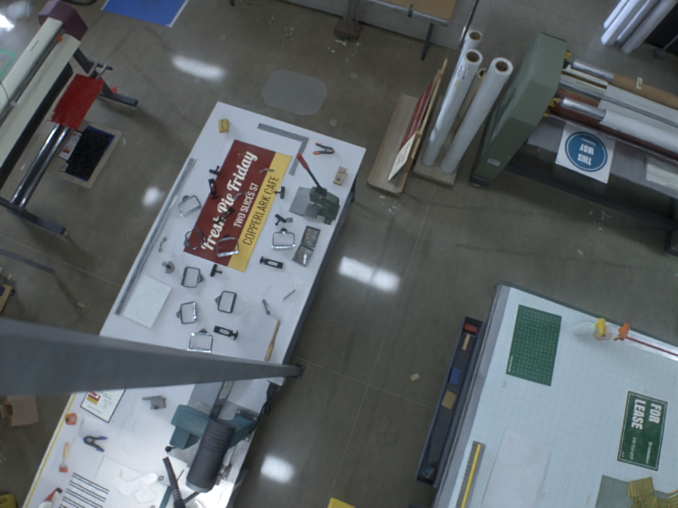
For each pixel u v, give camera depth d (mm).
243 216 2918
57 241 3769
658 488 2372
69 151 3674
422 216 3837
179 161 3989
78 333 503
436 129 3293
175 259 2834
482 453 2442
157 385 690
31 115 3071
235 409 2572
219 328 2697
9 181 3940
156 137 4062
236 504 3180
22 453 3259
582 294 3639
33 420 3282
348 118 4116
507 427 2486
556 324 2653
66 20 3092
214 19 4469
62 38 3197
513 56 4339
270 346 2643
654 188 2891
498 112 3416
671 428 2469
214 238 2874
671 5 3692
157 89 4218
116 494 2426
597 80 3141
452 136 3929
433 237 3782
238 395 2595
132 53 4350
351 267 3706
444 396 2721
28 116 3058
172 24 4454
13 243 3763
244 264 2822
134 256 3730
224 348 2674
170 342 2682
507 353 2607
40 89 3099
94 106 4168
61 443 2503
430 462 2612
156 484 2446
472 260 3724
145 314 2719
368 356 3498
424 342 3529
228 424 2018
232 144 3072
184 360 776
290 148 3063
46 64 3130
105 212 3847
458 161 3598
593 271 3697
